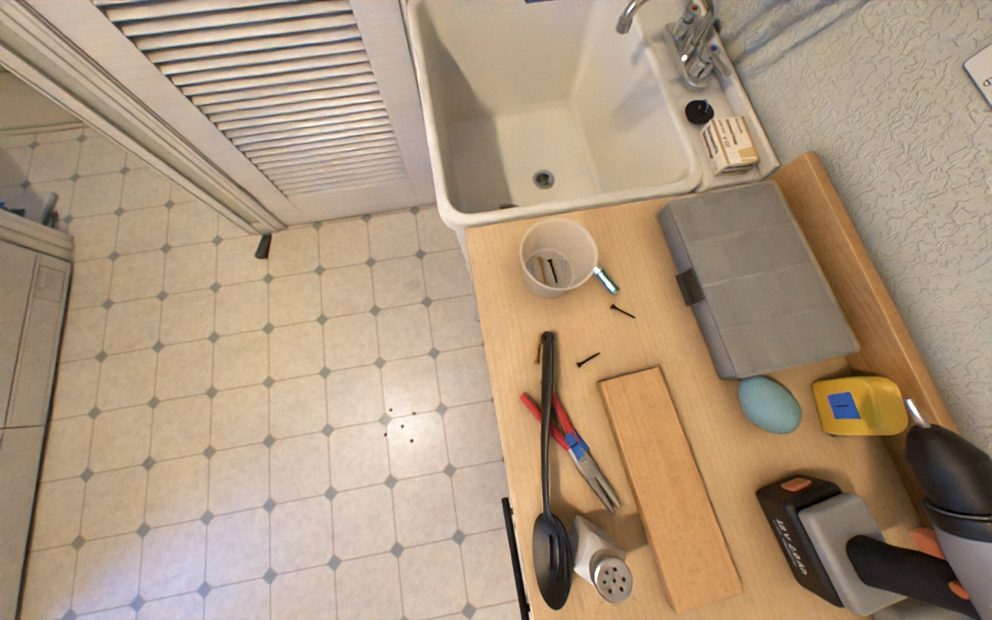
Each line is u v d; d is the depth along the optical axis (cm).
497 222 56.9
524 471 44.0
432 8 72.0
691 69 61.8
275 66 84.0
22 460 117.8
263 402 130.3
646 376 45.5
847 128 46.1
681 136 61.0
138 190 154.4
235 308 140.1
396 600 113.7
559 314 49.7
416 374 133.5
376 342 136.8
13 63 72.0
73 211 151.4
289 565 116.1
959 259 37.8
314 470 124.1
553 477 43.9
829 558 35.3
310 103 95.4
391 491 122.4
